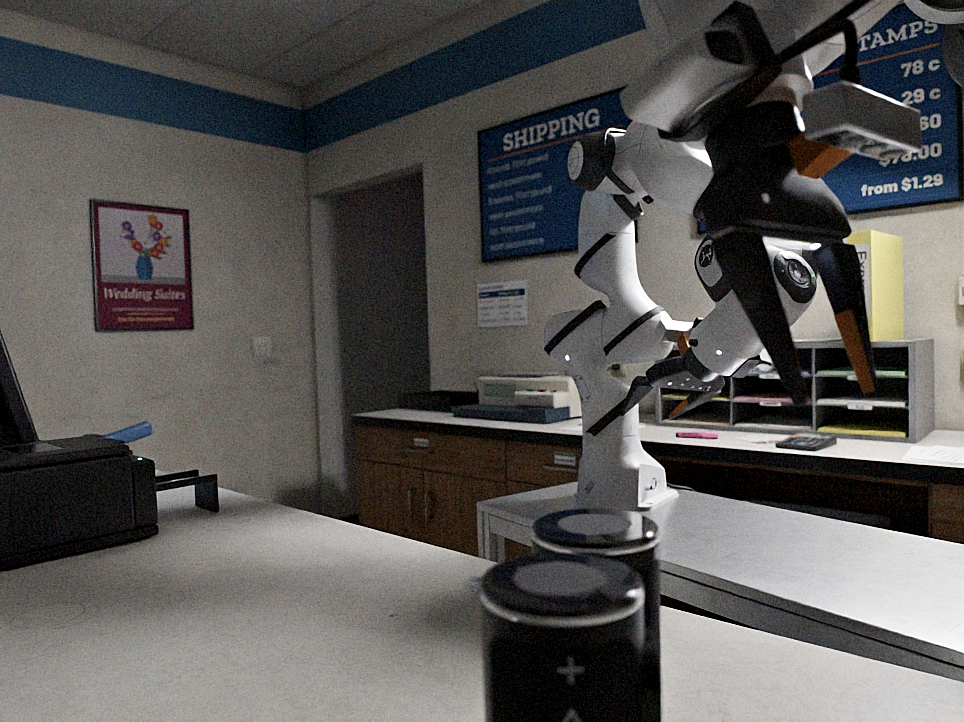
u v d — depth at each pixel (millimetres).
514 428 2306
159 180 3448
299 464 4061
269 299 3914
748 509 1263
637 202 1303
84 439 1090
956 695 524
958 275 1916
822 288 2167
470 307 3221
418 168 3518
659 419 2237
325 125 3931
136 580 856
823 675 566
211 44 3411
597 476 1300
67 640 681
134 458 1058
